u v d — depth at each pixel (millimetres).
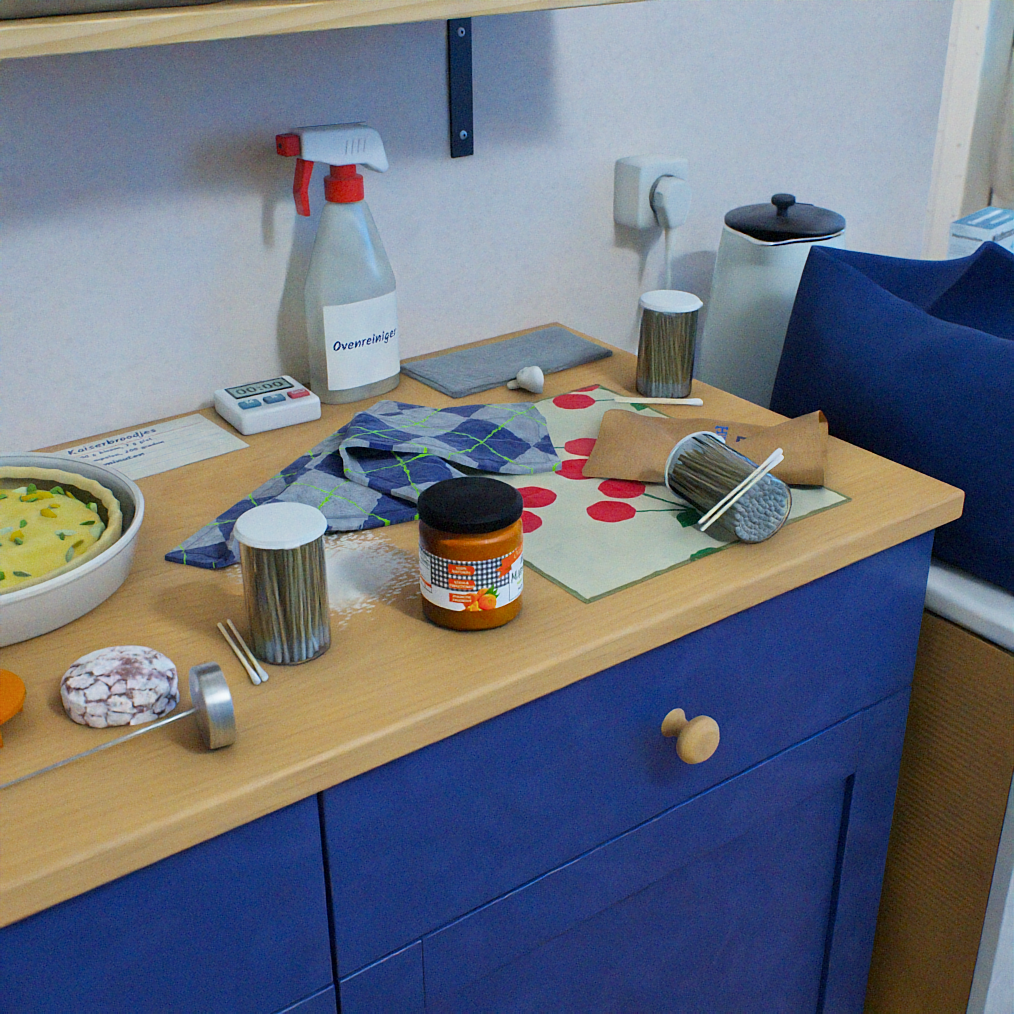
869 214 1630
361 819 784
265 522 791
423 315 1293
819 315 1174
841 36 1494
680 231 1454
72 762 726
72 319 1089
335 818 771
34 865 653
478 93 1241
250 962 772
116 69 1039
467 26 1204
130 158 1070
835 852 1143
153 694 756
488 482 851
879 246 1663
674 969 1058
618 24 1307
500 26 1229
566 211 1351
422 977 867
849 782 1108
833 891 1162
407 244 1253
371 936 824
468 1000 917
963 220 1580
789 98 1480
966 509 1084
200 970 751
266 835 744
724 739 972
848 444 1099
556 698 848
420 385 1224
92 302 1094
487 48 1229
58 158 1037
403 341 1290
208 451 1092
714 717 955
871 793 1127
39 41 780
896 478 1040
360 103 1173
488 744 825
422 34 1185
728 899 1068
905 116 1605
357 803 777
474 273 1311
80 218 1064
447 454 1023
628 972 1021
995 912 1153
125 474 1054
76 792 703
